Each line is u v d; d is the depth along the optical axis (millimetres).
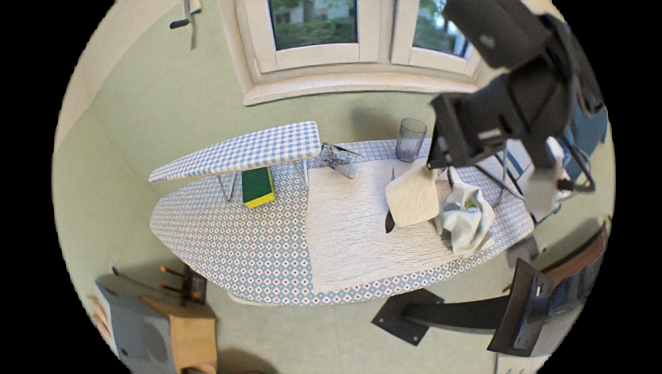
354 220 332
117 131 382
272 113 558
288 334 766
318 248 299
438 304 529
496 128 97
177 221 335
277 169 432
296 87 483
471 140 128
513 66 55
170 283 738
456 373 386
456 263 252
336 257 287
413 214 287
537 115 54
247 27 376
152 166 637
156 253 707
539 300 96
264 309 872
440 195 353
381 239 303
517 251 760
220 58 366
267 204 366
